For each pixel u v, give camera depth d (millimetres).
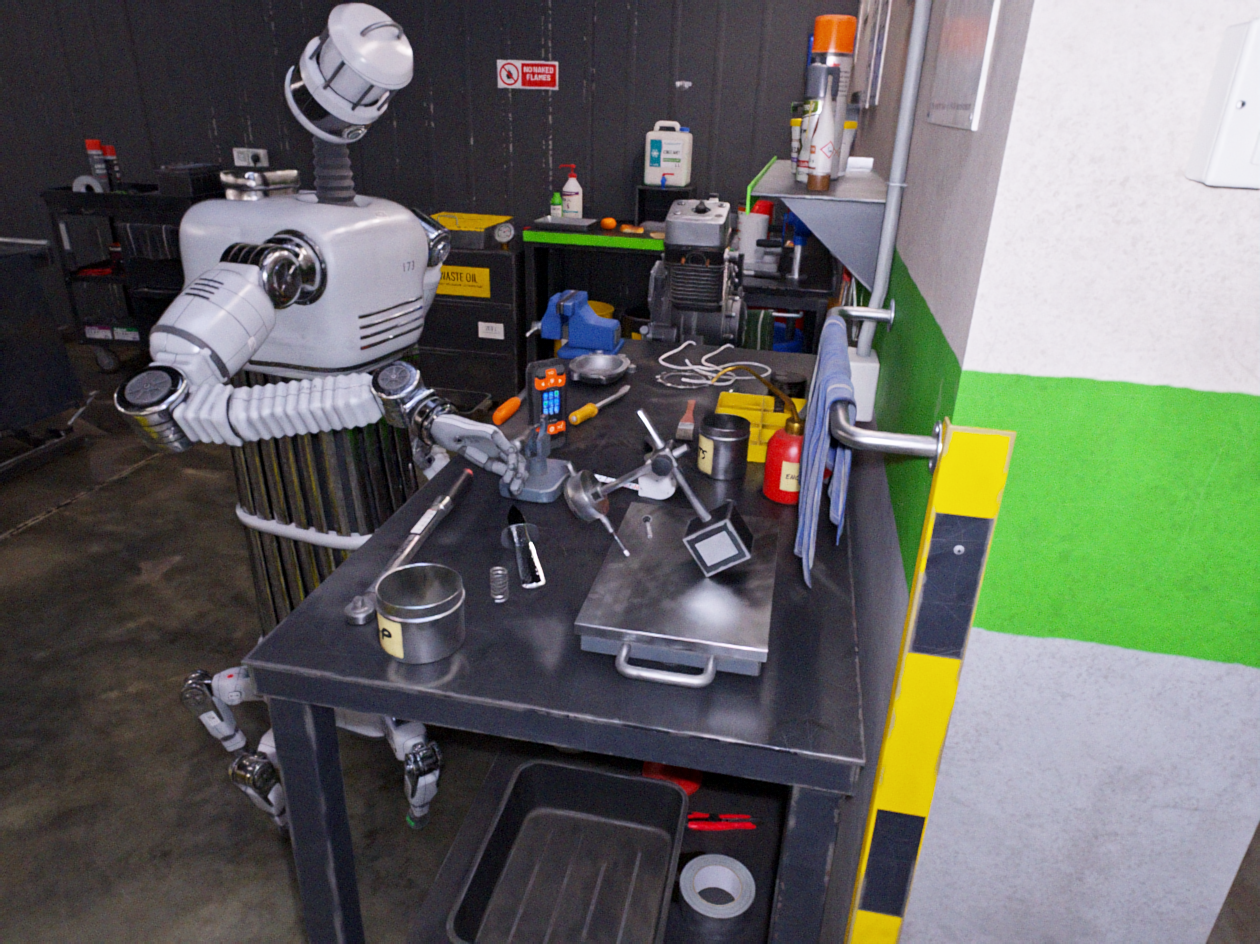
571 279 4386
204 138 4477
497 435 1076
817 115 1270
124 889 1610
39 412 3101
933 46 971
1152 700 676
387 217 1479
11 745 1946
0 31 4468
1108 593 649
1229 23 498
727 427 1393
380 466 1612
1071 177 545
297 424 1128
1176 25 504
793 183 1310
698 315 2292
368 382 1130
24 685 2139
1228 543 616
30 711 2052
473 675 874
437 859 1698
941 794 751
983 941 808
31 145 4688
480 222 3947
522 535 1106
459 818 1796
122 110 4506
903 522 799
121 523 2938
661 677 836
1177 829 718
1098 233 555
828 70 1246
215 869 1658
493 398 4078
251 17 4187
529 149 4173
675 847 1394
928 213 862
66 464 3370
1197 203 537
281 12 4150
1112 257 558
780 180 1354
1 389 2964
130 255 4073
